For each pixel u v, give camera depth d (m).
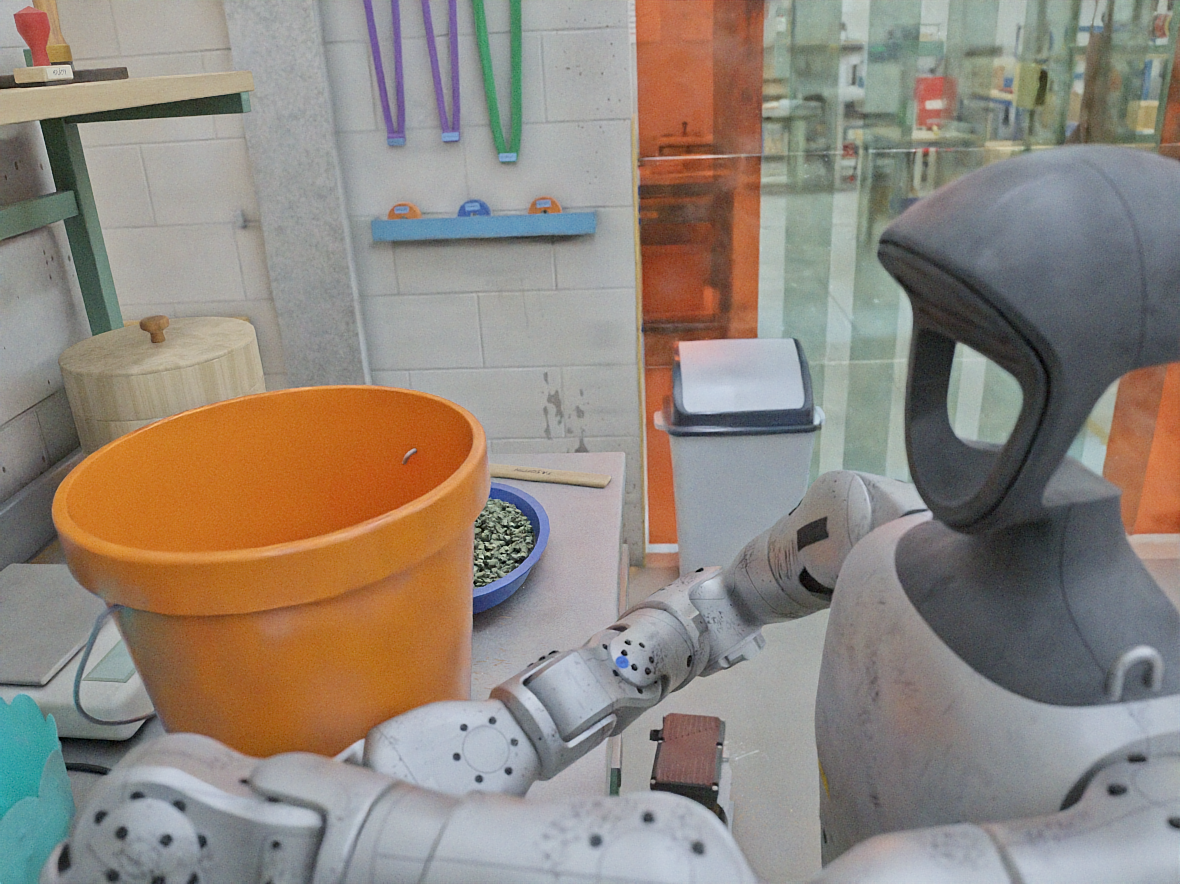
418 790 0.337
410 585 0.536
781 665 2.200
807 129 11.270
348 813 0.322
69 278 1.173
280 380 2.471
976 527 0.366
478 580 0.912
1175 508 2.810
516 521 1.007
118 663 0.770
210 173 2.263
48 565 0.910
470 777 0.486
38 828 0.539
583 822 0.312
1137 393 3.699
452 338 2.401
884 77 8.226
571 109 2.165
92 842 0.317
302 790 0.331
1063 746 0.343
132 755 0.344
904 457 3.237
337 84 2.167
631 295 2.334
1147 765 0.317
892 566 0.461
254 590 0.475
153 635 0.511
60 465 1.116
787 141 10.690
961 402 3.688
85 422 1.004
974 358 4.172
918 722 0.398
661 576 2.591
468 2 2.084
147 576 0.474
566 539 1.040
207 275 2.366
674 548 2.730
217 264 2.353
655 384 4.031
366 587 0.513
